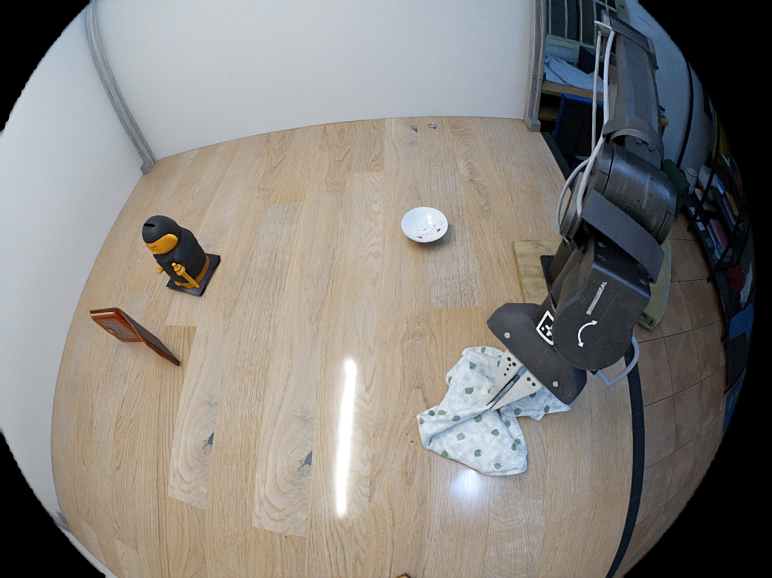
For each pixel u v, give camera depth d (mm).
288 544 338
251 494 382
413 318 497
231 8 521
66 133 511
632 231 178
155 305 579
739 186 577
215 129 823
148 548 316
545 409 379
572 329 188
